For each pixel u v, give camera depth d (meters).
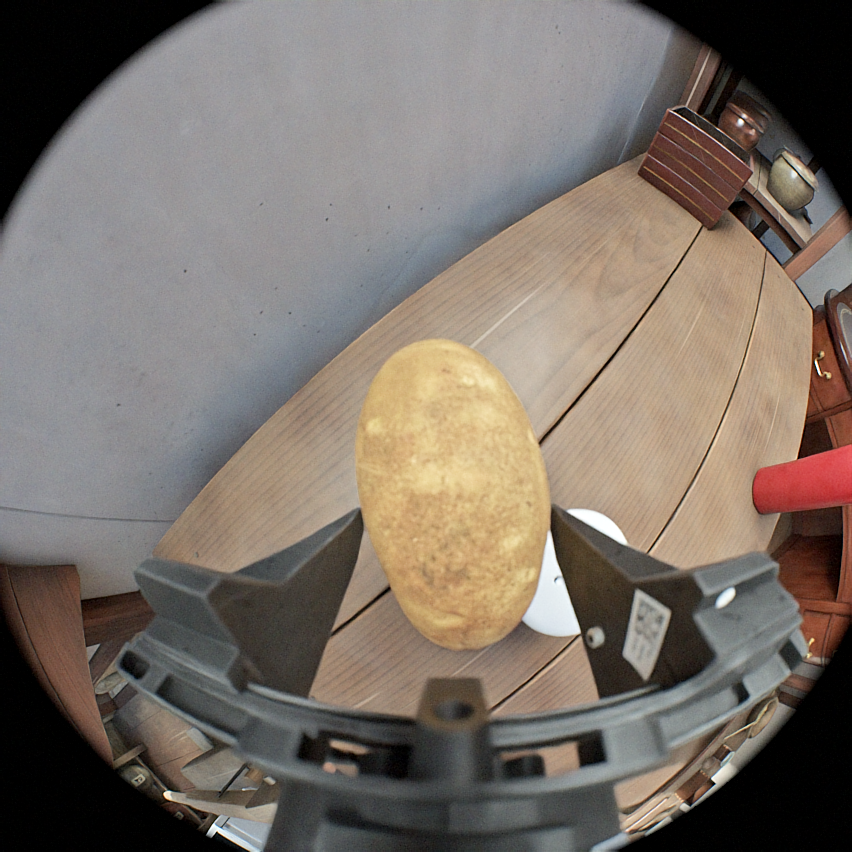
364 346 0.282
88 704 0.089
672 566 0.061
